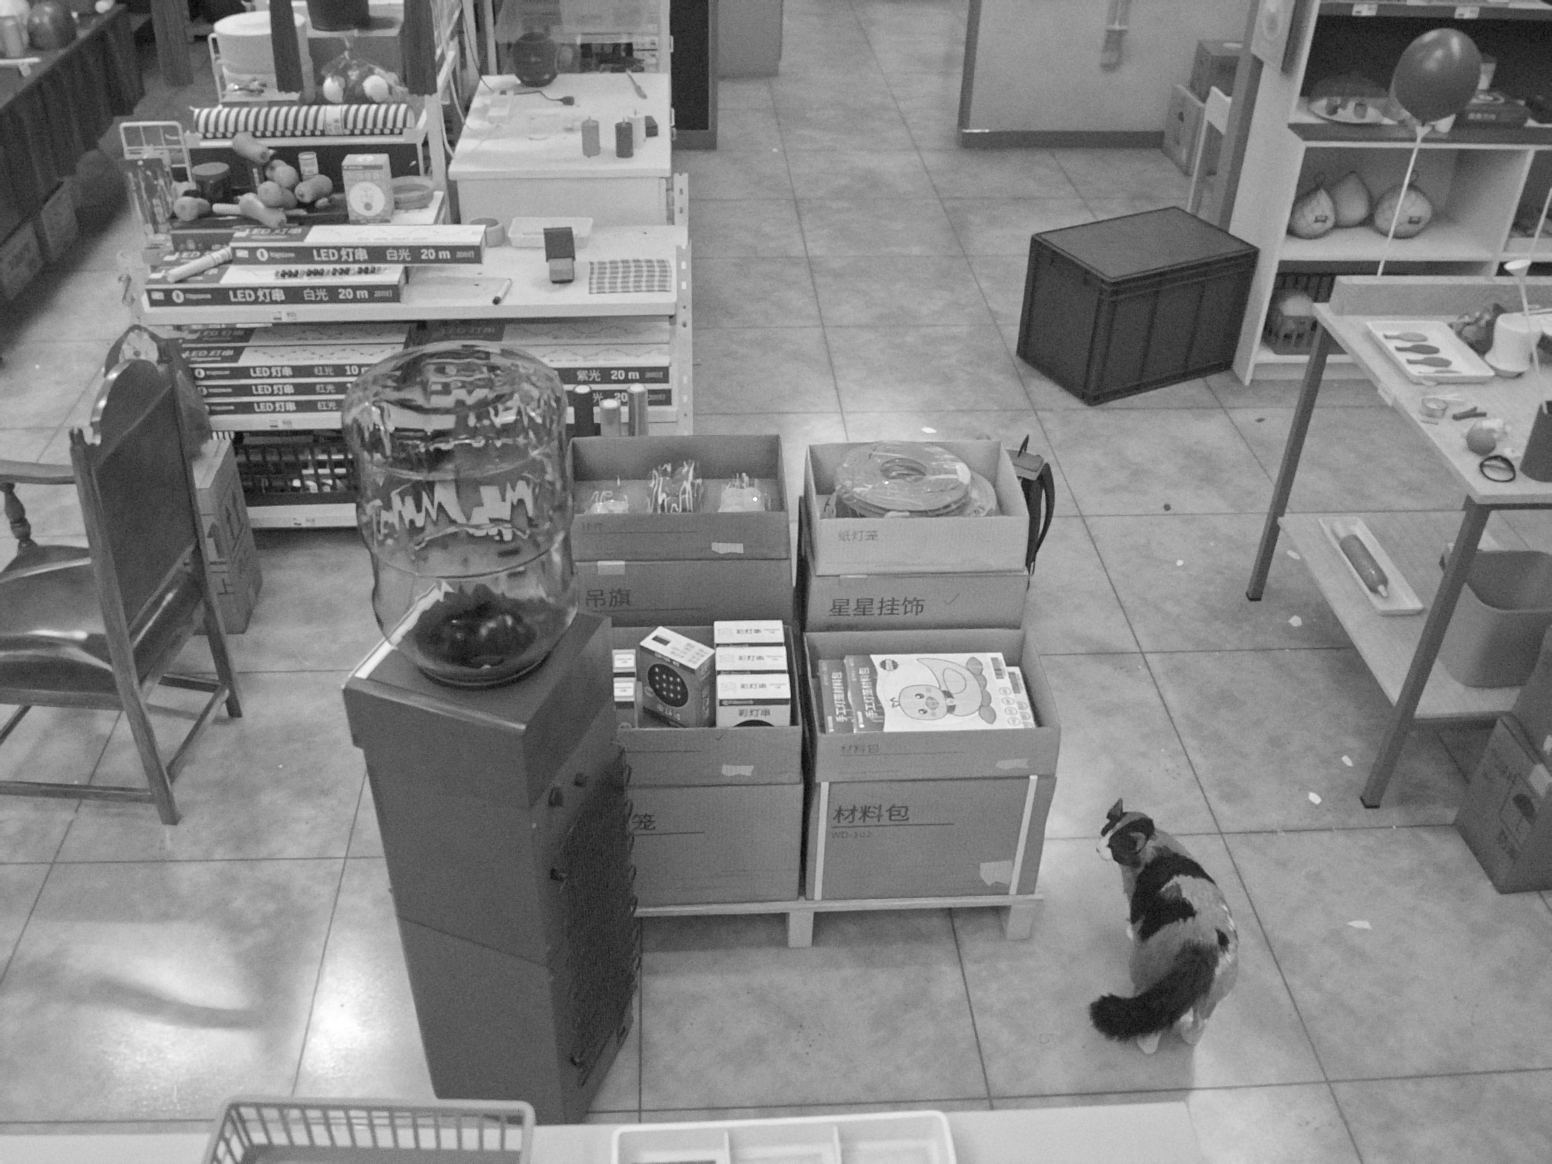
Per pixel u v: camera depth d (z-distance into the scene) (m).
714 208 5.705
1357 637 3.037
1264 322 4.670
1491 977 2.611
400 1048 2.473
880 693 2.505
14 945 2.641
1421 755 3.108
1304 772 3.063
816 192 5.860
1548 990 2.586
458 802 1.893
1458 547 2.590
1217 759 3.095
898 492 2.523
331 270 3.323
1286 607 3.550
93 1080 2.406
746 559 2.516
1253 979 2.610
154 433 2.633
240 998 2.554
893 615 2.598
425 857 1.992
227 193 3.488
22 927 2.677
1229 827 2.928
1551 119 4.164
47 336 4.747
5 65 4.827
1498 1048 2.483
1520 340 2.793
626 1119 2.365
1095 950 2.665
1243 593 3.597
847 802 2.461
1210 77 5.904
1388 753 2.878
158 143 6.359
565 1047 2.184
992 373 4.560
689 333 3.385
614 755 2.109
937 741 2.386
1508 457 2.587
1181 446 4.195
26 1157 1.463
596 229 3.693
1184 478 4.048
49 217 5.191
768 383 4.489
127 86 5.477
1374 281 3.050
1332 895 2.777
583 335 3.558
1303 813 2.961
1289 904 2.758
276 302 3.298
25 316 4.876
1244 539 3.797
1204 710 3.228
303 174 3.500
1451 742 3.143
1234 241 4.395
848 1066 2.455
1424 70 2.747
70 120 4.976
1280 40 4.024
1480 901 2.763
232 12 7.698
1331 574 3.227
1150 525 3.848
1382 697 3.269
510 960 2.059
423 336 3.828
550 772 1.886
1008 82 6.170
